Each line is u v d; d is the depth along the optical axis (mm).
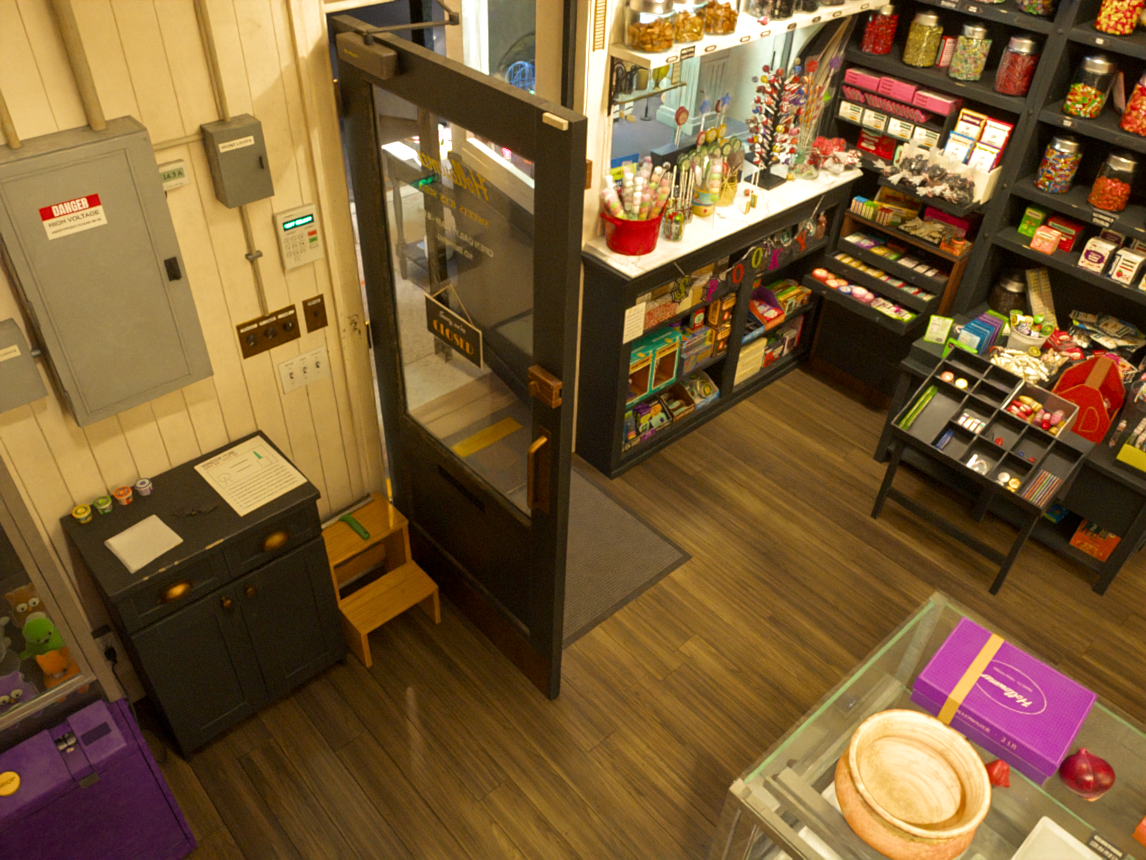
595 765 2899
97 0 1916
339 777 2843
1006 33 3601
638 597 3443
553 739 2968
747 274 3854
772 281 4487
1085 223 3607
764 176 3832
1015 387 3330
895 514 3830
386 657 3199
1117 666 3249
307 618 2877
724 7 3047
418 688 3104
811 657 3249
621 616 3370
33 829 2156
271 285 2572
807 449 4146
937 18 3535
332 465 3101
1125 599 3496
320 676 3130
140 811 2385
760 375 4444
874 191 4354
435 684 3119
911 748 1487
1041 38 3341
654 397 4108
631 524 3734
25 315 2149
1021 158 3460
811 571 3568
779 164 3773
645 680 3155
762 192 3784
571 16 2874
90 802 2241
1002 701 1532
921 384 3757
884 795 1453
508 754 2921
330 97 2386
